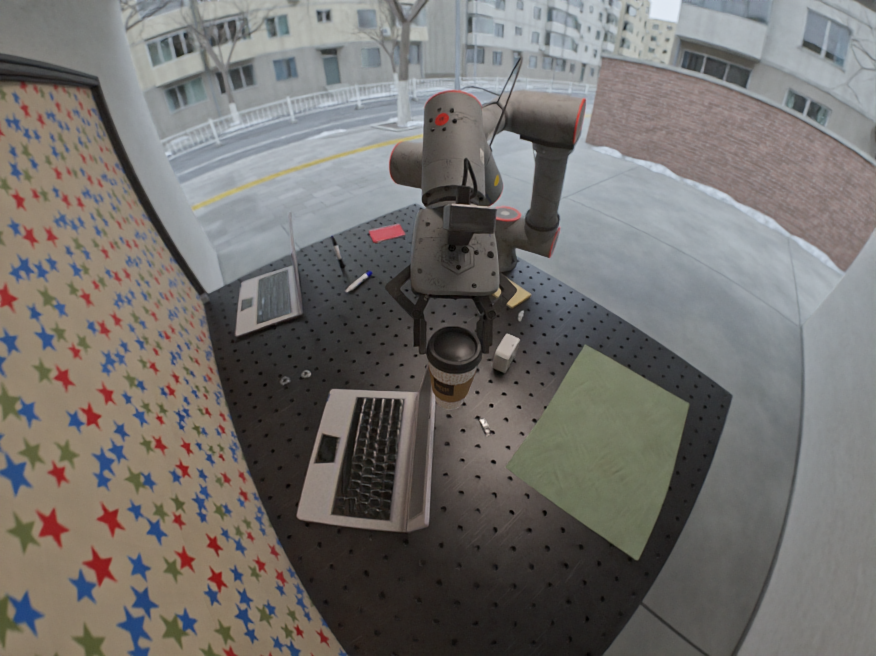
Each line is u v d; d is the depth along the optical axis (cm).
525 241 94.7
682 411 66.5
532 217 86.7
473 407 70.4
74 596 7.1
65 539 9.7
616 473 57.4
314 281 106.0
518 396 72.3
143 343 41.8
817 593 39.2
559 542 48.8
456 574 45.7
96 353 26.7
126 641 8.4
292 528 50.3
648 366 78.2
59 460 13.6
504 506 54.4
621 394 71.3
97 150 41.1
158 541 20.7
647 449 60.5
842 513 53.2
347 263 113.6
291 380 75.7
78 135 31.6
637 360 79.0
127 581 13.2
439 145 30.2
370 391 72.1
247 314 92.1
